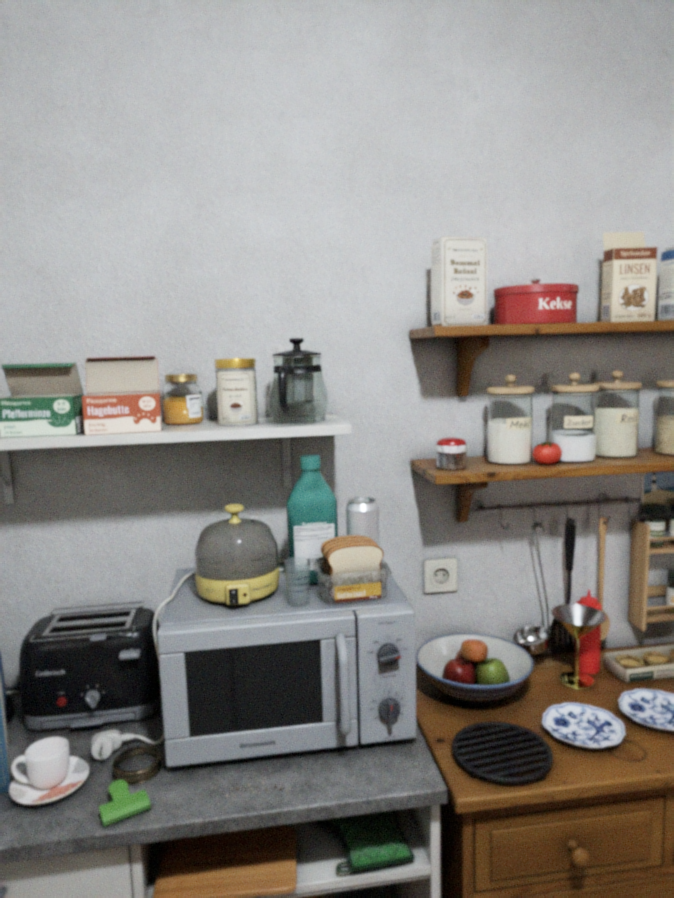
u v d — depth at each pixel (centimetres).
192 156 134.3
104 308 136.1
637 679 147.8
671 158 149.3
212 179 135.5
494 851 115.7
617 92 145.3
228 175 135.9
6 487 138.0
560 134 144.8
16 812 105.5
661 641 167.7
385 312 144.9
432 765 114.1
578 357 153.1
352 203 140.4
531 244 147.5
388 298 144.5
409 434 149.8
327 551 119.4
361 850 113.4
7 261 132.1
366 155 139.3
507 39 140.2
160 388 140.1
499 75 141.0
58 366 120.7
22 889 102.8
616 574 163.0
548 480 156.6
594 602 150.9
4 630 142.8
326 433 124.3
